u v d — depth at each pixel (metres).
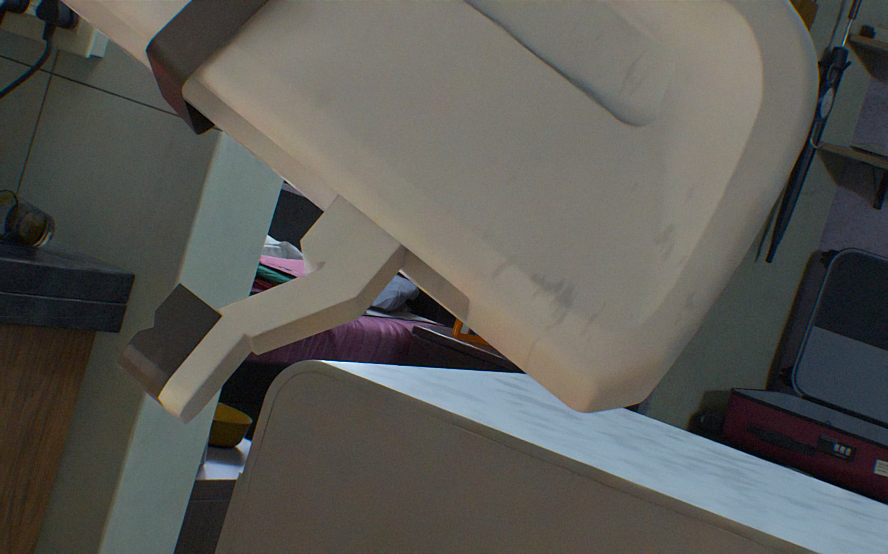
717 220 0.381
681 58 0.391
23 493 2.233
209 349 0.388
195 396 0.389
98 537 2.264
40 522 2.270
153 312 2.251
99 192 2.295
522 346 0.391
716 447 1.967
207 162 2.232
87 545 2.270
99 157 2.298
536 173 0.386
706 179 0.384
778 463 5.767
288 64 0.389
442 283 0.412
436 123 0.388
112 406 2.267
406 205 0.385
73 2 0.422
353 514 1.742
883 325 6.191
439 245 0.384
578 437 1.774
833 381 6.120
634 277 0.382
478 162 0.386
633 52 0.394
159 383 0.388
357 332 5.401
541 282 0.382
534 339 0.383
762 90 0.383
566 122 0.388
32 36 2.312
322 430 1.760
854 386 6.091
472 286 0.384
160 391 0.388
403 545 1.719
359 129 0.387
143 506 2.301
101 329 2.223
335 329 5.304
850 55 6.101
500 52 0.391
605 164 0.387
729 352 5.999
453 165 0.386
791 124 0.383
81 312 2.188
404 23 0.391
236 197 2.278
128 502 2.277
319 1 0.392
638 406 5.658
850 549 1.618
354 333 5.389
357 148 0.386
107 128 2.296
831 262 6.174
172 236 2.246
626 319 0.380
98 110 2.303
